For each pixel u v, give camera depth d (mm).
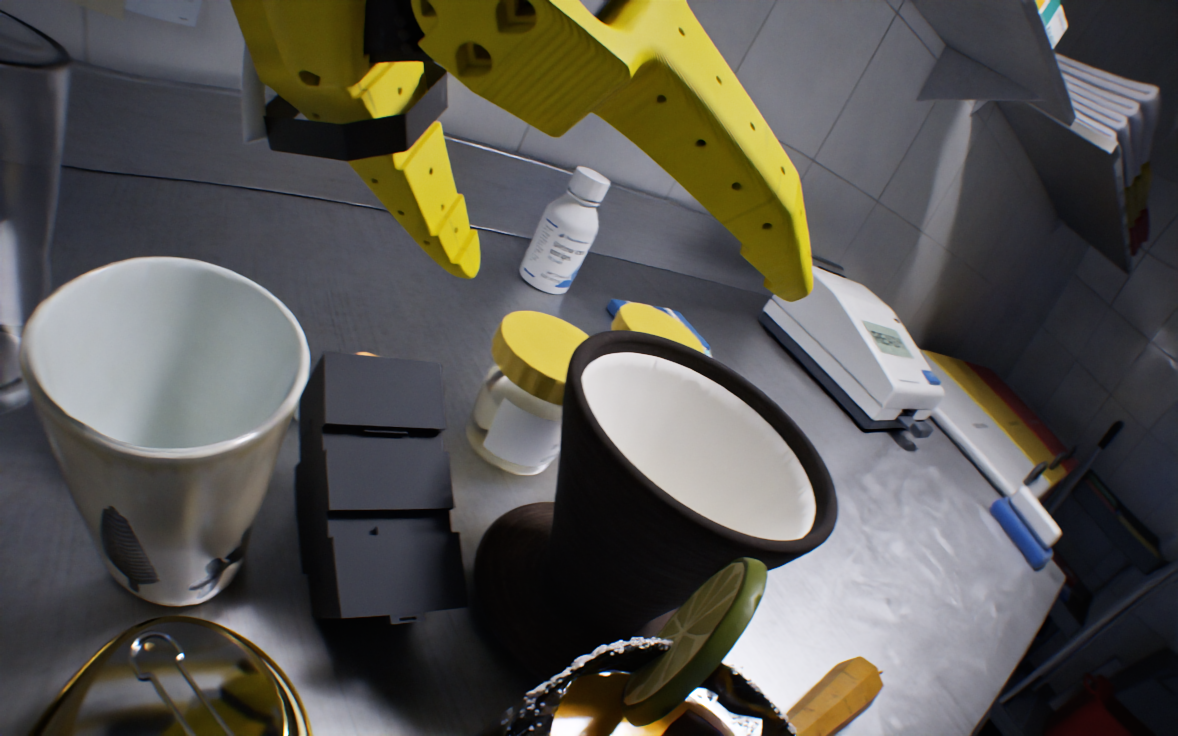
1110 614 1250
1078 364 1775
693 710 158
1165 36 1042
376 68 104
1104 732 1305
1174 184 1489
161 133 365
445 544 201
